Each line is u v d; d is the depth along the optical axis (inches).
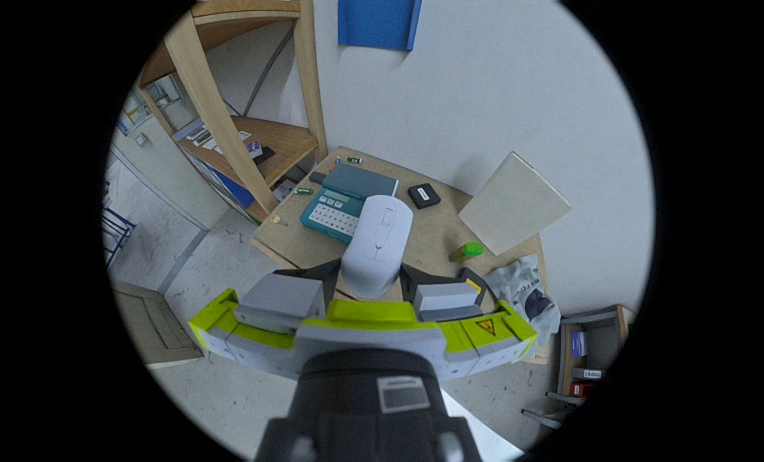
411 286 3.83
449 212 15.51
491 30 5.78
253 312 2.04
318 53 11.34
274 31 9.76
